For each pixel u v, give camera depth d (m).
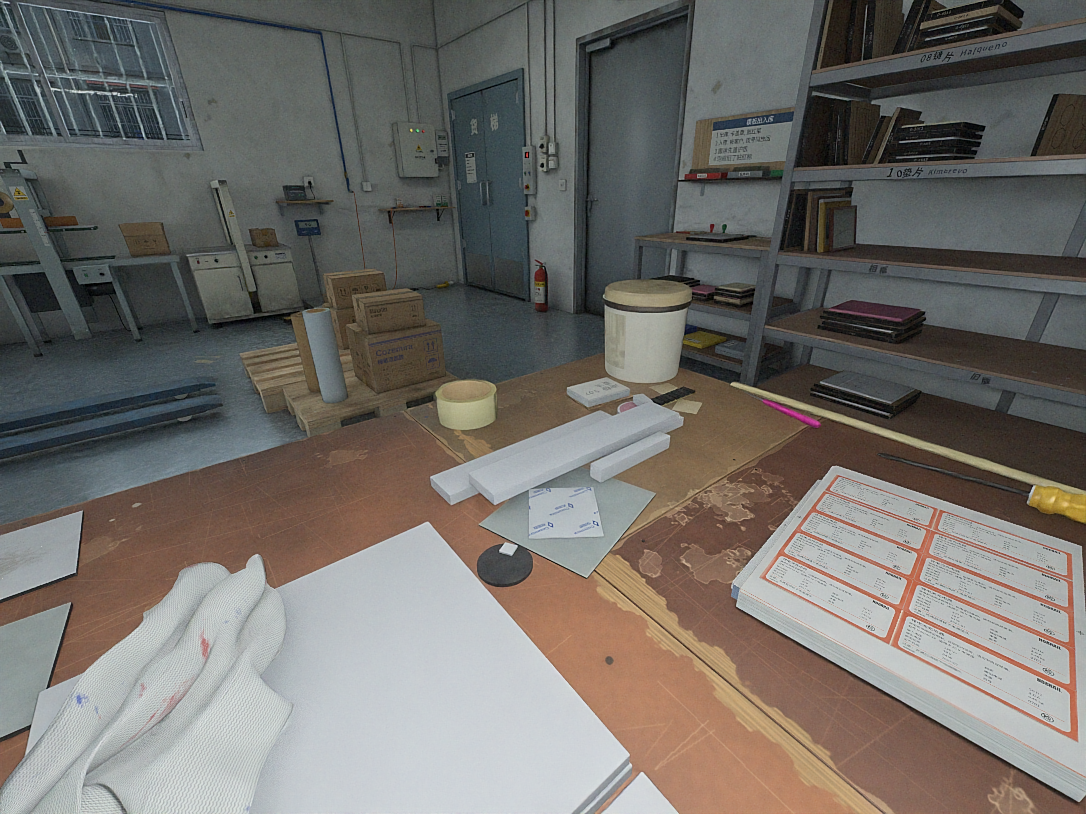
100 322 4.184
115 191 3.977
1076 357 1.729
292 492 0.587
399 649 0.361
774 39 2.556
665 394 0.830
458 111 5.090
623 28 3.265
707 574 0.451
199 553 0.490
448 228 5.850
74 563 0.475
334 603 0.402
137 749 0.289
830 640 0.340
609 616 0.409
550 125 4.070
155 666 0.300
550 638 0.390
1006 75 1.777
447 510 0.549
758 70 2.659
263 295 4.315
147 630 0.321
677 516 0.531
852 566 0.402
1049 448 1.764
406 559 0.448
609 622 0.403
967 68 1.763
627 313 0.845
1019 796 0.285
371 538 0.507
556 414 0.777
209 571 0.399
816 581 0.386
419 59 5.048
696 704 0.338
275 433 2.352
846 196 2.125
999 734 0.282
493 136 4.721
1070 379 1.542
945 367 1.710
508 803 0.269
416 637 0.370
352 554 0.485
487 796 0.272
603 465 0.590
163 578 0.459
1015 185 1.997
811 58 1.780
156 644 0.323
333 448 0.687
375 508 0.555
